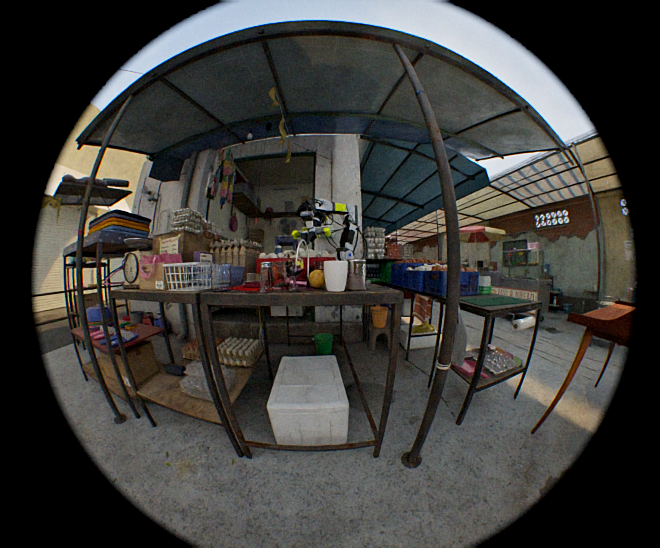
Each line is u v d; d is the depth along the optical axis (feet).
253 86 2.651
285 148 6.752
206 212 6.730
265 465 1.770
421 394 3.643
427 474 1.465
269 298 1.723
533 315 6.068
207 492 0.926
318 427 2.292
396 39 1.219
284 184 13.506
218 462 1.562
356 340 7.502
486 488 0.774
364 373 4.963
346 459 2.033
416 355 5.843
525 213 10.596
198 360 3.300
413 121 5.036
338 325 7.396
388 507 1.039
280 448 1.863
